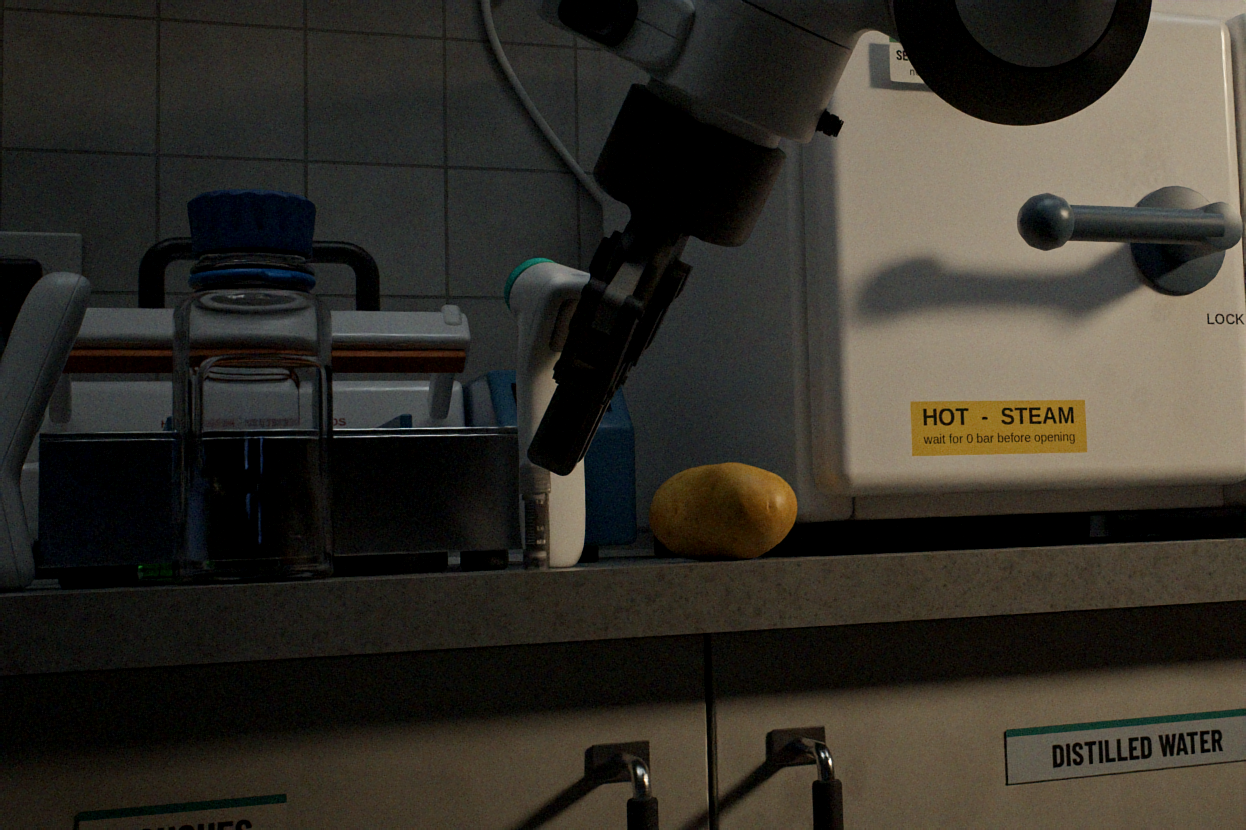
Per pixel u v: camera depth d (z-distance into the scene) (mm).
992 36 689
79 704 730
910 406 929
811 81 782
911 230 941
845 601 831
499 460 910
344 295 1346
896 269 935
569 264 1415
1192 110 1016
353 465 881
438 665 786
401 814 774
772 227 992
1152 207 996
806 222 946
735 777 833
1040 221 913
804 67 776
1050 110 718
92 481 833
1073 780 900
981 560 860
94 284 1280
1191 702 931
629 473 1119
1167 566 900
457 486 900
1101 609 917
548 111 1422
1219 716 936
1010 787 886
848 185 929
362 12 1373
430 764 781
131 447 842
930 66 710
